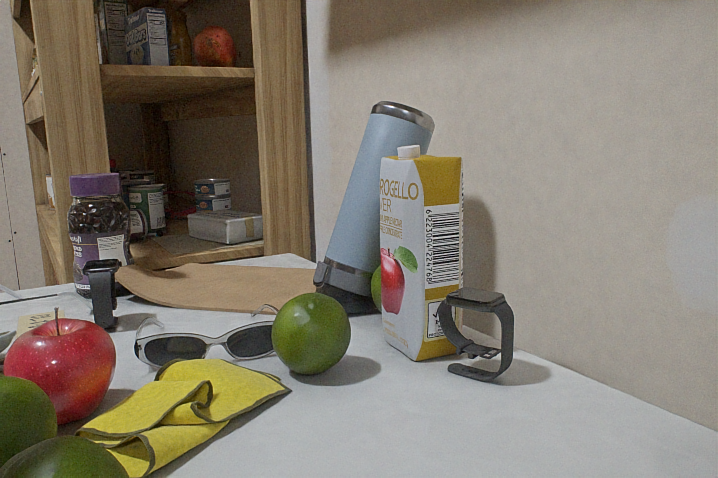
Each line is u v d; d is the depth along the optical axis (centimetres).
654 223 57.4
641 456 40.0
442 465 39.6
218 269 94.3
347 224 70.4
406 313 55.9
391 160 56.7
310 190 123.1
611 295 62.6
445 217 54.5
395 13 90.1
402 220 54.5
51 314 74.4
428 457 40.6
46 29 93.9
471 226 80.7
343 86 106.3
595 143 62.1
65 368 43.8
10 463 28.5
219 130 170.8
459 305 51.2
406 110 69.1
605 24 59.5
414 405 48.1
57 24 94.5
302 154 119.0
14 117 201.4
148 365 57.6
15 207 205.6
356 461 40.3
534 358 57.0
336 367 56.0
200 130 187.5
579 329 66.8
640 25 56.3
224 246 122.0
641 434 42.8
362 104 101.4
